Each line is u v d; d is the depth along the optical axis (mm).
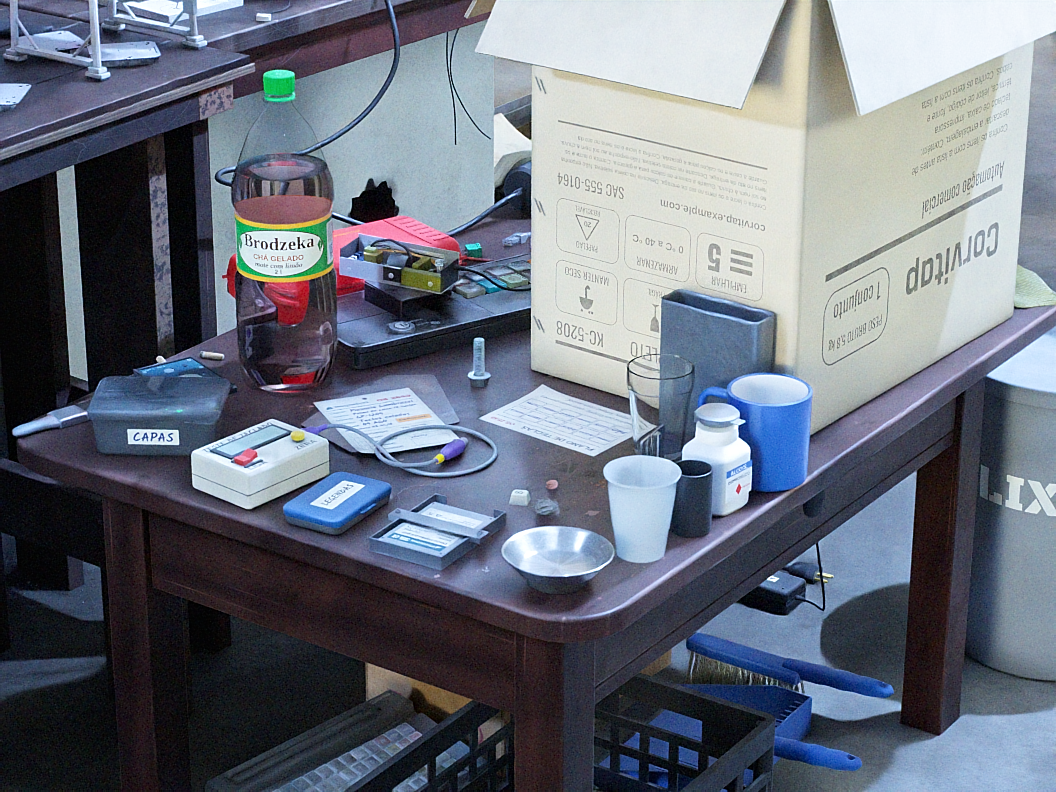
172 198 3210
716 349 2631
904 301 2778
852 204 2639
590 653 2471
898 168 2697
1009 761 3175
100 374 3123
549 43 2582
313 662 3398
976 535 3332
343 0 3234
